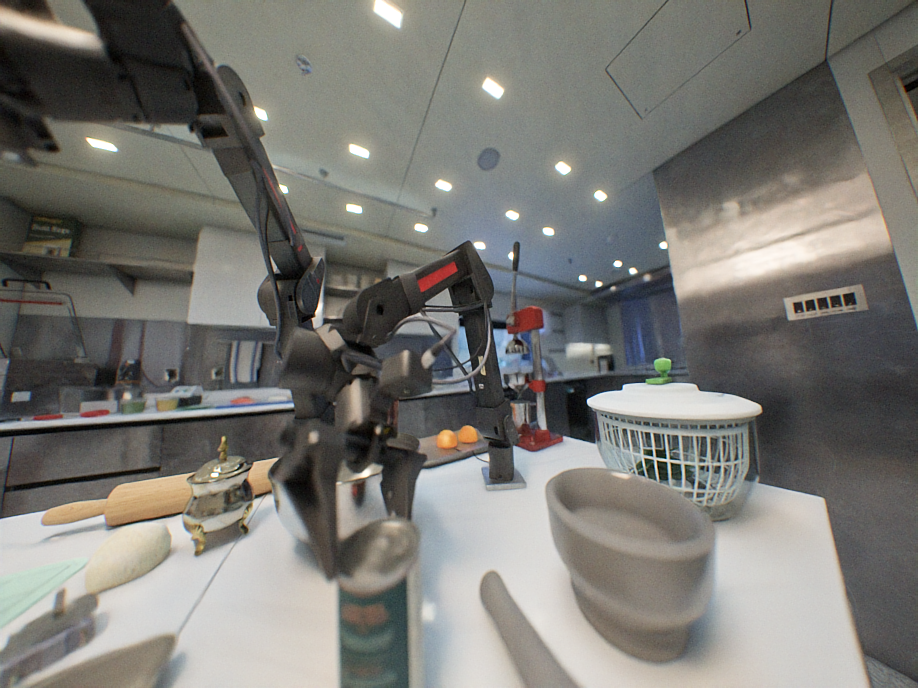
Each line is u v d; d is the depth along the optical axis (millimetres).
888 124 683
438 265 383
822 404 819
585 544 179
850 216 761
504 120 1092
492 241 2172
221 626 198
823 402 817
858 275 747
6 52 128
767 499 331
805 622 166
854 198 751
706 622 182
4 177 1003
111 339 1431
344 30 749
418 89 947
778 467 918
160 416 1122
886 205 692
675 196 1291
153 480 369
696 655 161
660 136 1170
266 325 1683
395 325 304
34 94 138
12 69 130
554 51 835
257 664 171
